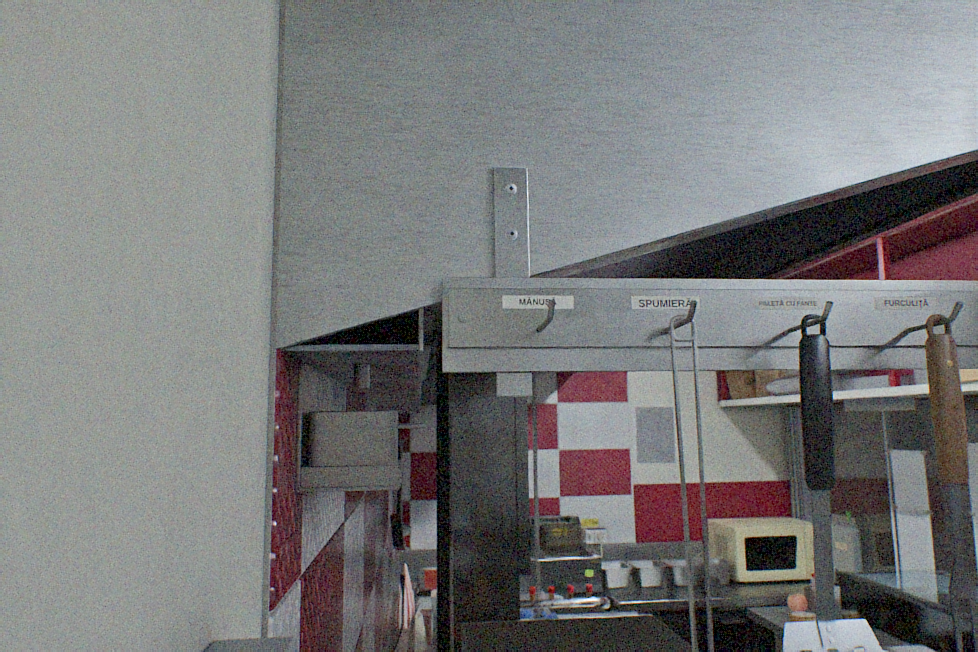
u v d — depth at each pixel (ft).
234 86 1.533
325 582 2.826
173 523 1.153
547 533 12.012
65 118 0.800
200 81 1.295
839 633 1.823
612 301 1.964
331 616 3.022
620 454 12.812
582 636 5.126
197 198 1.277
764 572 11.445
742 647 12.575
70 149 0.812
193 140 1.255
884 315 2.045
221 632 1.433
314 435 2.192
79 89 0.833
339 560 3.329
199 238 1.289
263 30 1.819
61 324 0.792
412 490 12.337
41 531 0.750
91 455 0.864
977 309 2.079
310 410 2.349
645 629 5.180
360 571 4.519
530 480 12.578
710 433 13.072
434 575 10.244
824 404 1.849
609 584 11.209
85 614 0.849
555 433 12.742
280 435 1.903
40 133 0.748
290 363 2.052
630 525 12.653
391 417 2.227
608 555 12.512
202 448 1.307
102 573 0.894
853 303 2.040
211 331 1.364
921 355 2.054
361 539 4.595
